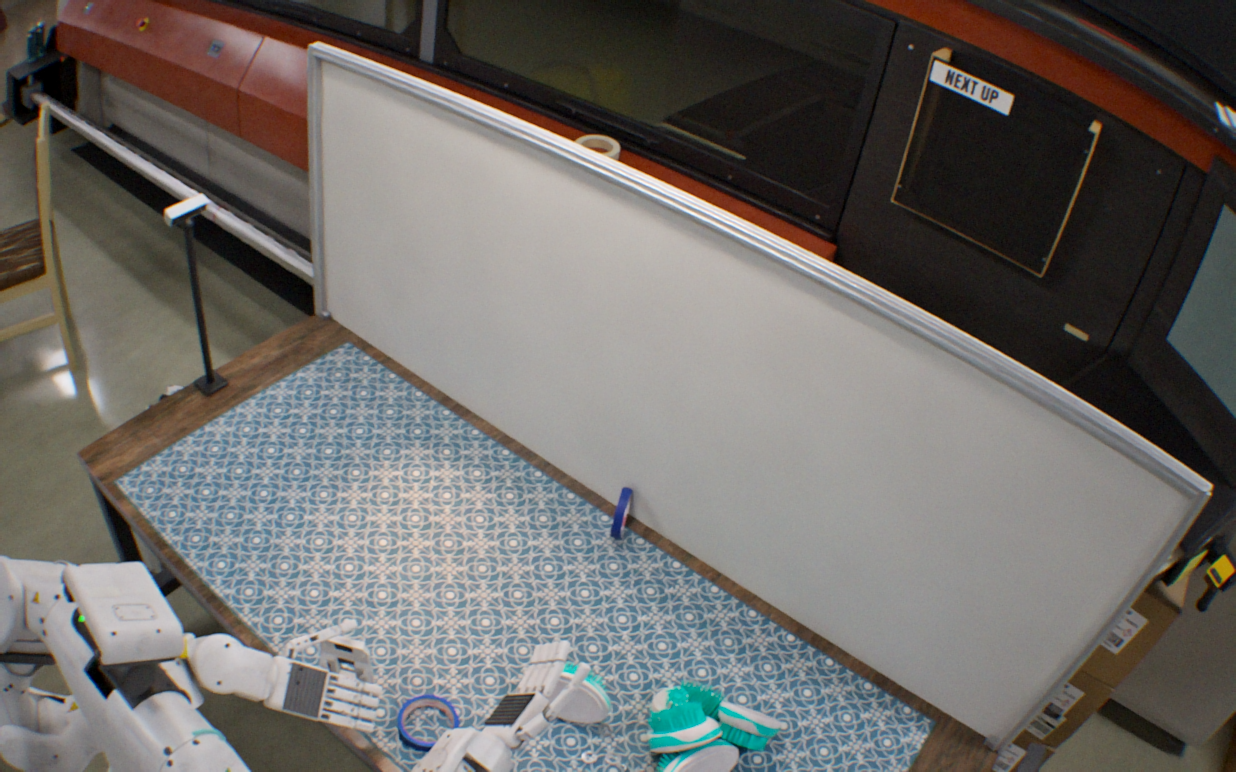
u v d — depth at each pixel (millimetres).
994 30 1545
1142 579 1110
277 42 2642
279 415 1838
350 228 1888
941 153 1695
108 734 814
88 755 1024
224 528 1594
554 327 1646
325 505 1677
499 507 1740
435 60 2469
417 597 1554
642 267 1450
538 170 1482
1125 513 1109
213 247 3285
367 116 1679
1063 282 1726
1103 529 1144
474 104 1486
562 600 1596
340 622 1488
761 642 1582
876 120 1814
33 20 6137
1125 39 1637
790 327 1331
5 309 3023
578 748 1379
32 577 894
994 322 1877
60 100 3829
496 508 1737
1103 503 1127
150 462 1681
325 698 1241
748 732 1357
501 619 1547
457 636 1507
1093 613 1213
